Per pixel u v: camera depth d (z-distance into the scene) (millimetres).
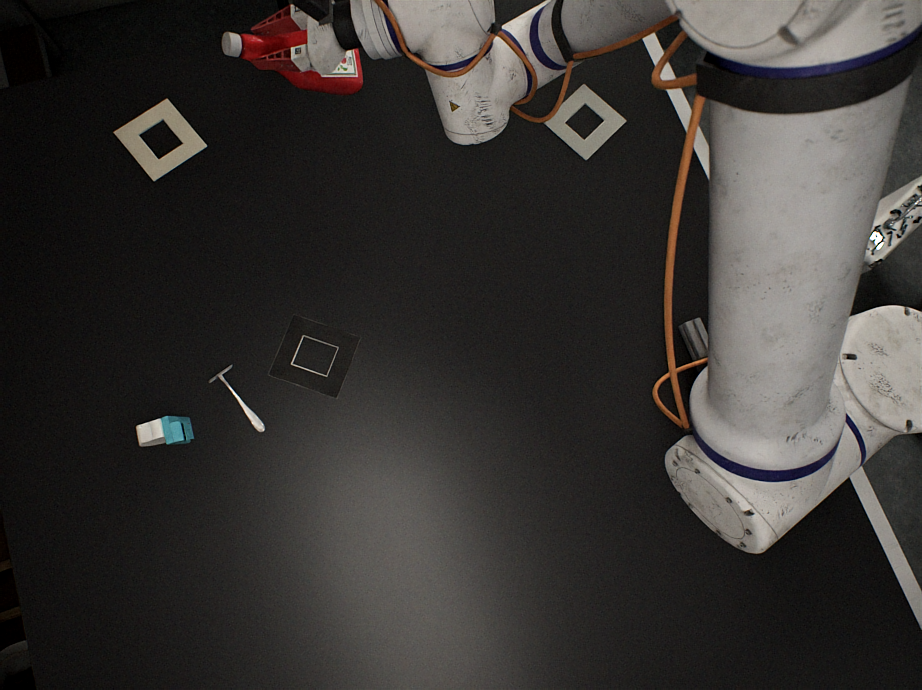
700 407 659
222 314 970
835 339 505
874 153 372
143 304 963
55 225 980
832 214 399
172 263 982
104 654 847
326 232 1016
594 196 1073
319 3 721
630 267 1047
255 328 969
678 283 1048
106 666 844
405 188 1046
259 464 922
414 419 957
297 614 879
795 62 332
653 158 1100
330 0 749
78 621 854
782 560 955
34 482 890
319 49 766
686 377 1011
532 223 1051
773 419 578
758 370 533
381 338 983
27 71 1847
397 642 882
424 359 981
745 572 946
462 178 1059
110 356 940
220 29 2115
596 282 1036
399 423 954
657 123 1118
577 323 1016
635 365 1008
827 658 927
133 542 883
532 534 932
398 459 941
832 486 693
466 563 915
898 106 359
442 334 993
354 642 877
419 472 939
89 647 848
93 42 2063
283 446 931
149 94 1046
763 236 427
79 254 973
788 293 455
